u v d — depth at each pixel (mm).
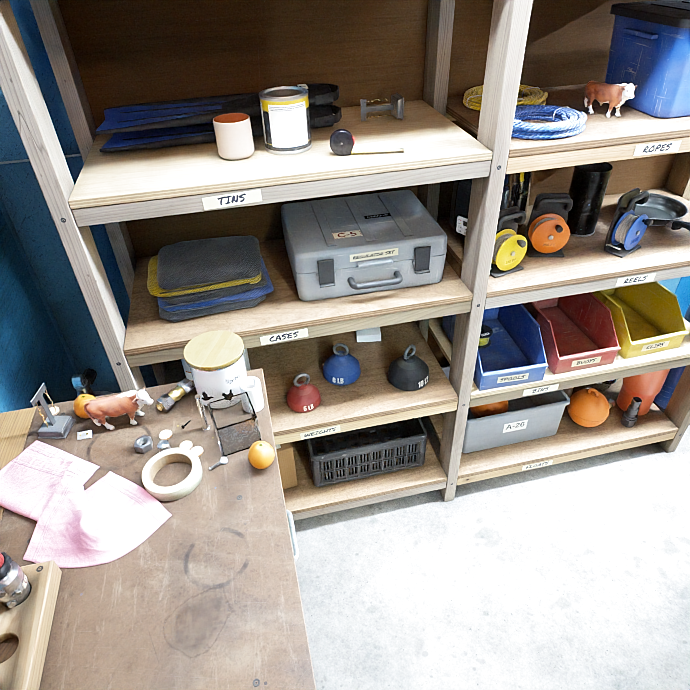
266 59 1374
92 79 1316
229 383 1091
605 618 1619
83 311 1766
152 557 867
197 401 1031
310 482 1877
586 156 1229
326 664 1545
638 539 1818
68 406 1149
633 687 1474
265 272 1445
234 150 1159
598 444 1968
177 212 1097
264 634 767
